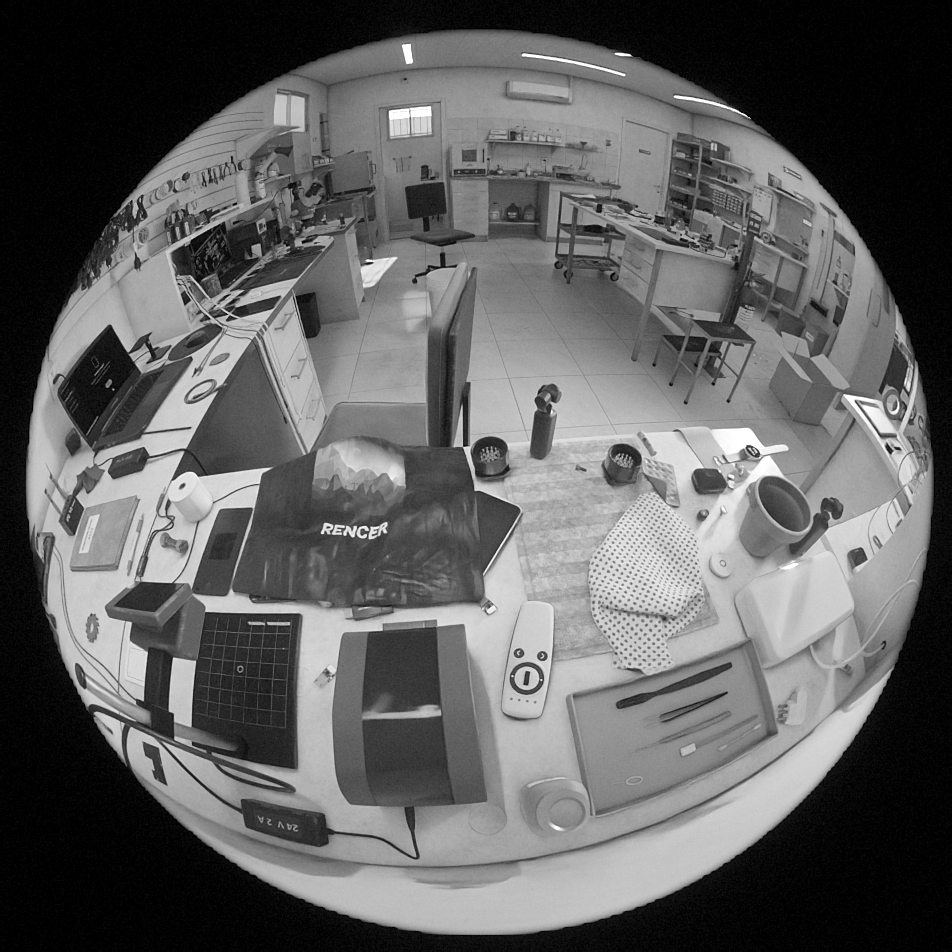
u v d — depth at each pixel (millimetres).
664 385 2089
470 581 456
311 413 1581
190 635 251
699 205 3908
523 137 3397
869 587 364
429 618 441
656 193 4165
